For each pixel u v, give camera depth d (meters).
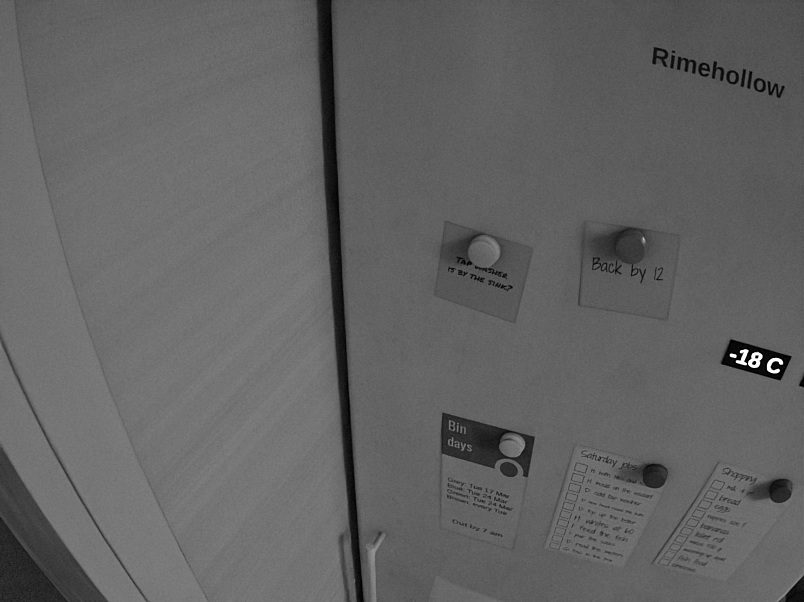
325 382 0.639
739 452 0.458
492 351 0.534
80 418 0.309
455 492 0.663
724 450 0.465
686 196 0.379
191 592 0.453
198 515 0.470
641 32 0.336
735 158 0.346
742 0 0.287
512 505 0.631
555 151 0.412
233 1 0.355
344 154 0.497
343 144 0.493
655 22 0.327
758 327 0.396
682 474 0.501
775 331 0.390
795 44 0.282
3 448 0.258
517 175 0.436
